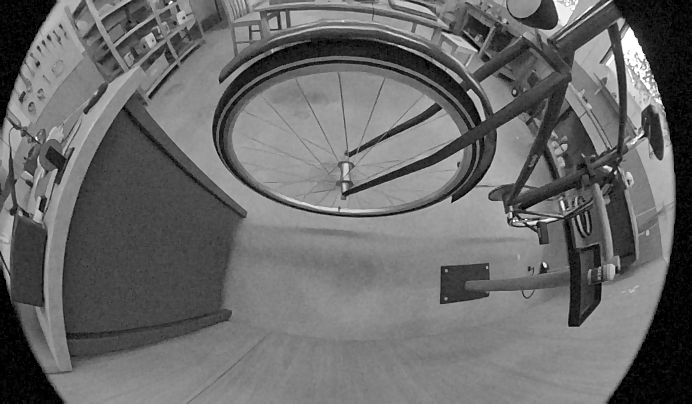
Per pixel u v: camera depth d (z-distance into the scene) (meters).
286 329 0.790
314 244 0.967
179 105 1.394
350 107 1.356
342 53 0.189
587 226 0.822
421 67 0.191
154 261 0.372
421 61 0.187
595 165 0.205
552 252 0.943
